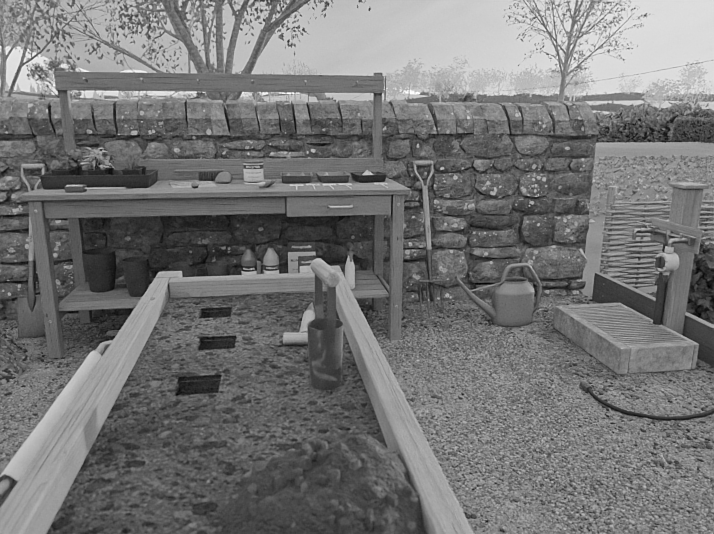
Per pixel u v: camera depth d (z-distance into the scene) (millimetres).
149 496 818
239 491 789
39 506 728
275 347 1348
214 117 3517
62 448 847
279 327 1477
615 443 2241
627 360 2825
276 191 2955
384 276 3872
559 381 2756
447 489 756
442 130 3733
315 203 3010
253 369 1230
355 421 1022
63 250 3532
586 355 3069
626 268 4046
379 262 3698
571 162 3923
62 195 2808
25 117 3348
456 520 698
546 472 2056
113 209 2890
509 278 3564
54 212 2852
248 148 3584
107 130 3433
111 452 926
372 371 1106
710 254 3434
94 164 3031
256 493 747
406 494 742
